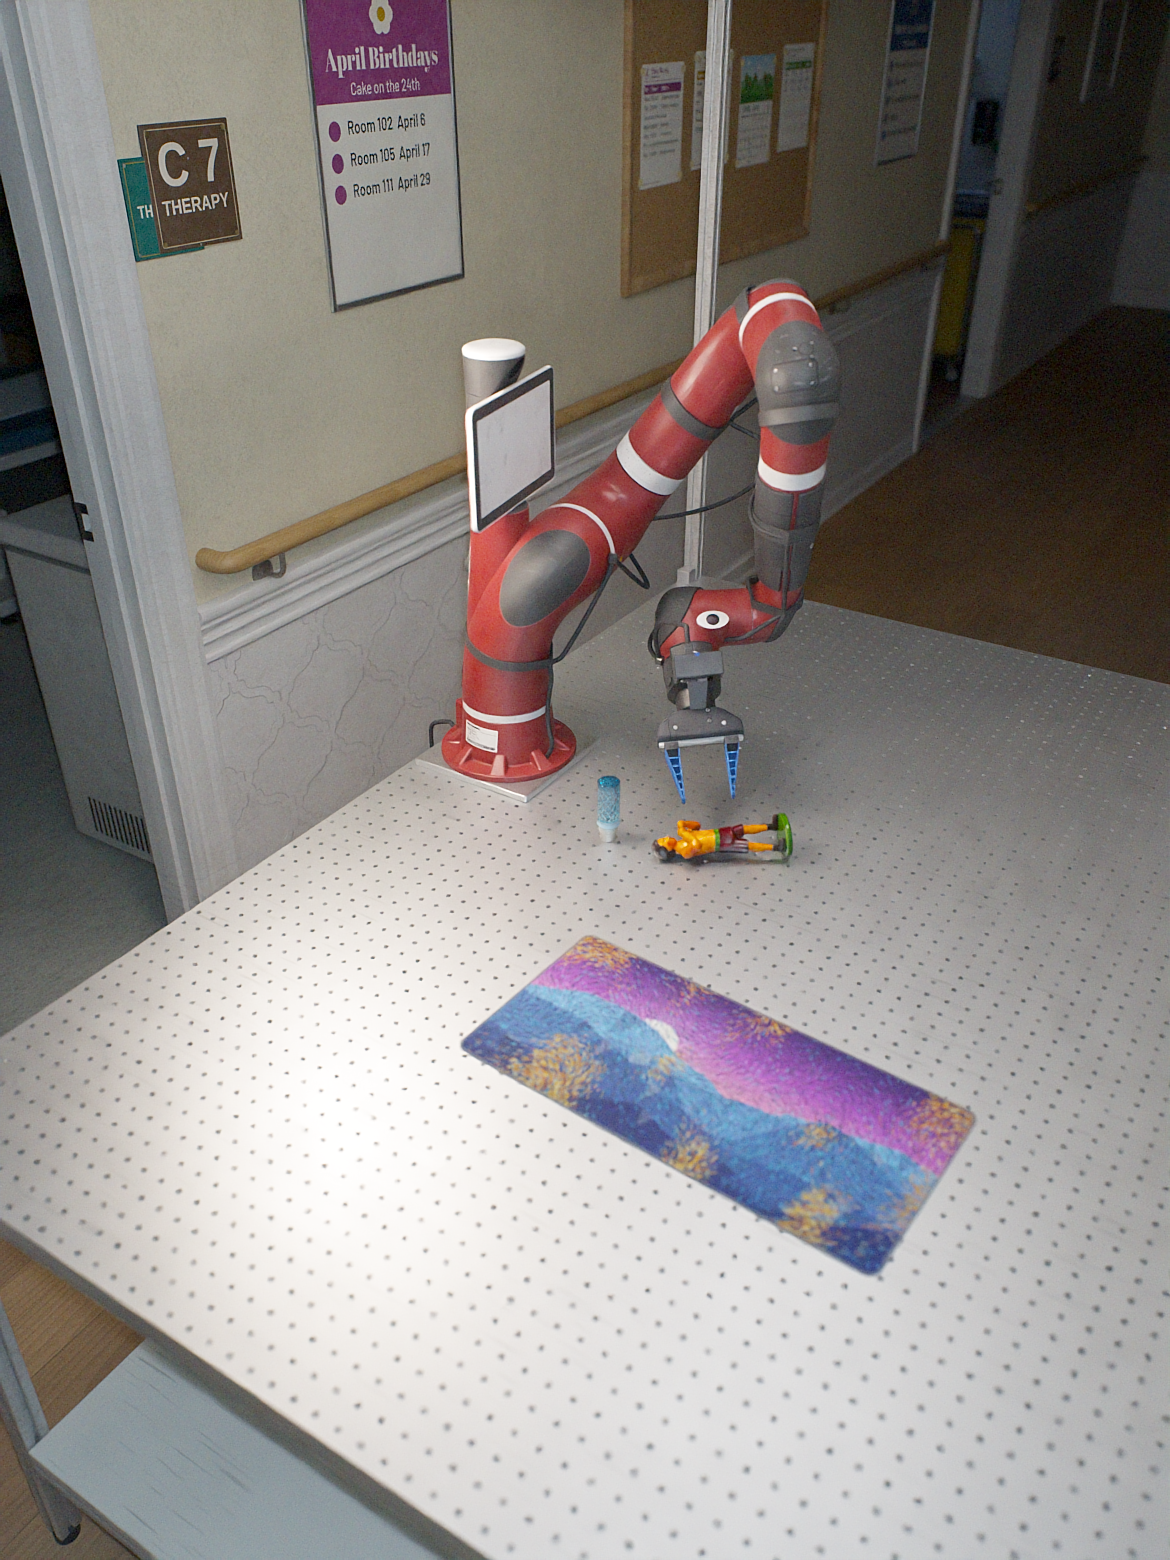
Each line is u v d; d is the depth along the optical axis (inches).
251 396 93.78
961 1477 40.23
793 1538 38.63
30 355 281.80
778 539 67.97
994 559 188.34
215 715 98.46
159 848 103.74
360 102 94.74
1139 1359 43.71
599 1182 50.08
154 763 97.62
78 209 77.41
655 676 87.36
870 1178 50.22
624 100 123.57
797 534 67.71
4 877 120.17
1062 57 243.66
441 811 72.84
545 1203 49.21
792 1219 48.53
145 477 86.88
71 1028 57.53
